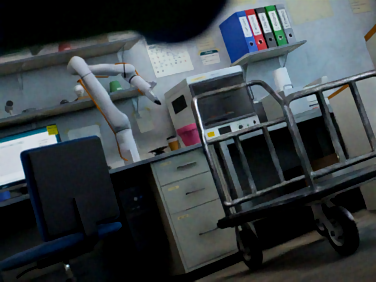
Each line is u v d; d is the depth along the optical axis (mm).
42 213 3448
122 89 5068
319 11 6392
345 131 4937
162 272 4636
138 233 4377
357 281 2362
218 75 5147
